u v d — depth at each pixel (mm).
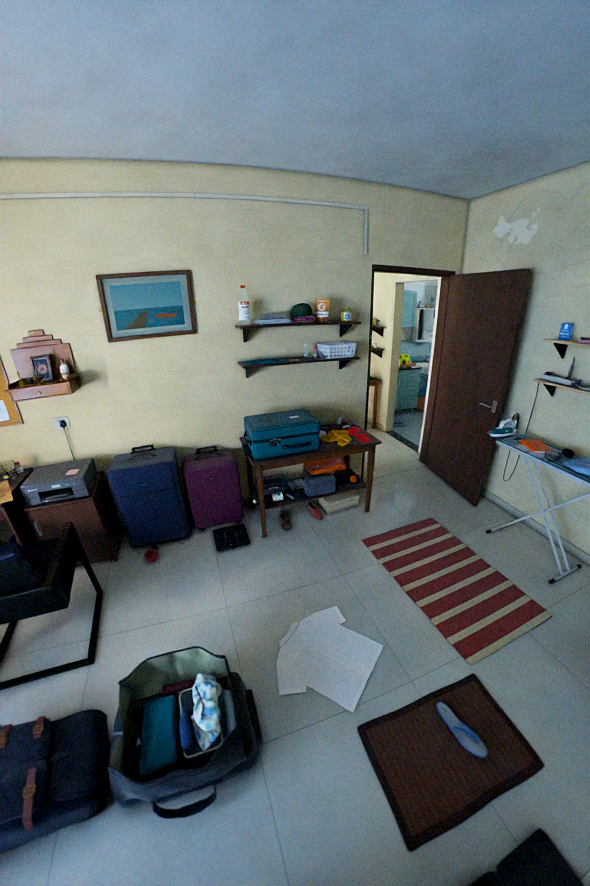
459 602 1953
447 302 2934
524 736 1248
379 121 1456
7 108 1157
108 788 1042
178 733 1203
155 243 1994
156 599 2047
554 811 1010
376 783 1144
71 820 955
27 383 1976
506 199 2266
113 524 2465
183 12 825
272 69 1091
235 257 2201
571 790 1059
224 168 1936
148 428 2493
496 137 1541
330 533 2677
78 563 2245
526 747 1203
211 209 2019
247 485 3013
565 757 1159
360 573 2254
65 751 1045
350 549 2490
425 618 1875
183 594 2094
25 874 882
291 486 2878
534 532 2538
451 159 1839
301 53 1013
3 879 867
